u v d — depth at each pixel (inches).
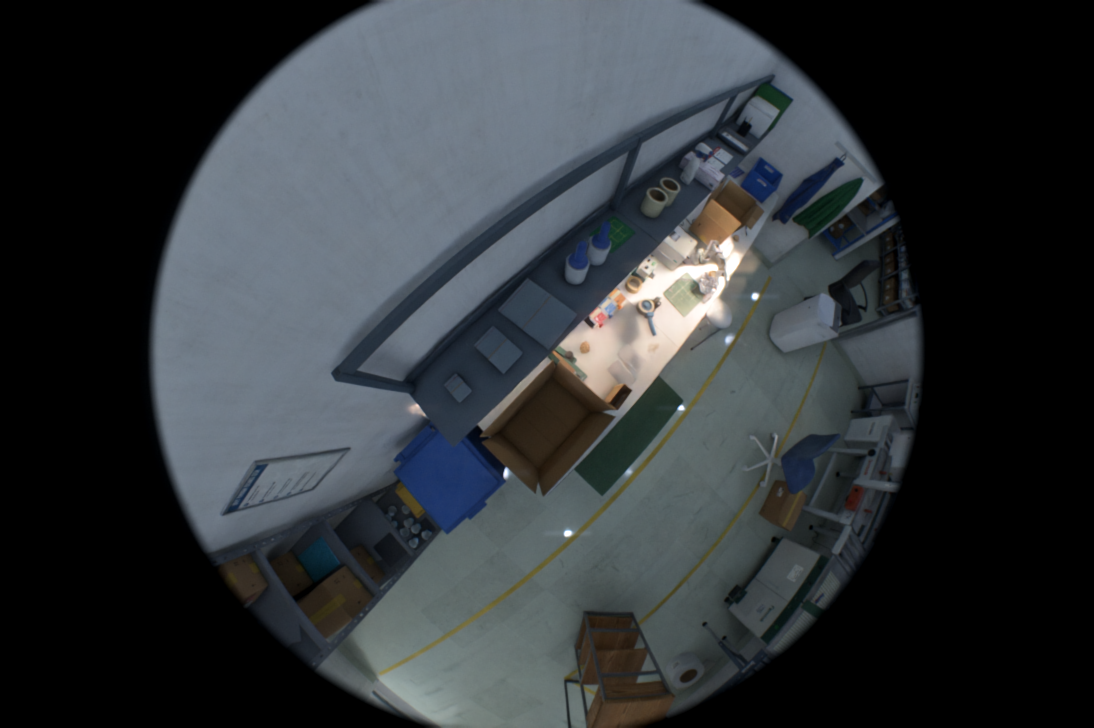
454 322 34.03
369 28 5.60
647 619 66.70
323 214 11.40
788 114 48.49
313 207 10.61
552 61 12.97
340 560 37.95
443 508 46.96
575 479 81.18
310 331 16.21
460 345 35.49
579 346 57.51
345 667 52.72
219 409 12.03
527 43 10.77
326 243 12.85
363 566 48.64
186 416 9.53
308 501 34.06
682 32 15.58
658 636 64.21
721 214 49.17
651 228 40.01
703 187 42.98
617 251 38.82
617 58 15.58
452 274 22.60
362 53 6.40
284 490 25.59
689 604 67.19
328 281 14.86
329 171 9.90
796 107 44.57
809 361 88.75
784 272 99.90
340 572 35.21
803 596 42.02
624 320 58.85
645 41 15.00
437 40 7.94
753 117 45.85
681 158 45.18
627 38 13.90
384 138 10.80
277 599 21.19
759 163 67.15
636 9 11.27
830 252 104.47
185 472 10.57
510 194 22.83
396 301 22.22
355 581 36.16
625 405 54.24
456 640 65.48
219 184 5.81
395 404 37.50
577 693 57.82
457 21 7.53
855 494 49.22
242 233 8.15
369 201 13.20
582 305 36.63
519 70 12.34
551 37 11.12
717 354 90.45
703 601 67.03
